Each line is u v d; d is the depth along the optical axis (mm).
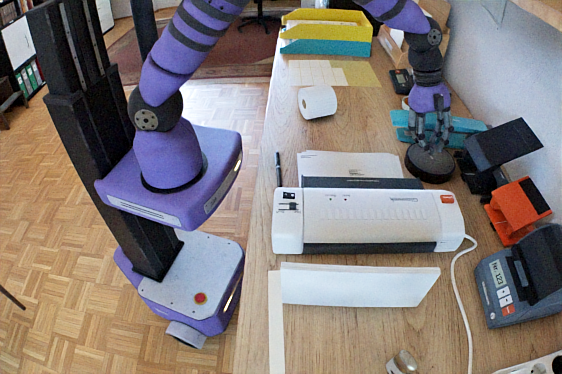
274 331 472
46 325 1115
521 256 444
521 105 663
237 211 1616
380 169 721
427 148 662
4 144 2158
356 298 475
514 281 432
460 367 408
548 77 536
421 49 530
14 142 2162
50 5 420
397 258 561
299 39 1147
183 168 658
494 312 433
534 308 394
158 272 1049
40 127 2289
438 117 663
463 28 920
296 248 557
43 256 1382
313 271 425
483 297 476
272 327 476
